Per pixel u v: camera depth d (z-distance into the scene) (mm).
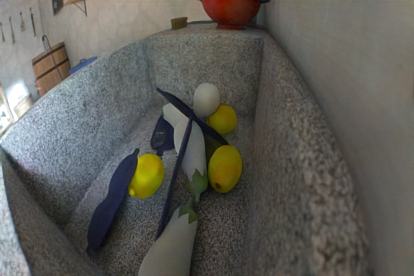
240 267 229
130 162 307
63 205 252
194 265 238
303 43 176
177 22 575
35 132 180
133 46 445
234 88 507
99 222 242
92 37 1263
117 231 271
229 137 475
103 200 291
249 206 300
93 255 226
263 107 308
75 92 272
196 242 267
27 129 160
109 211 248
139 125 533
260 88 430
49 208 212
